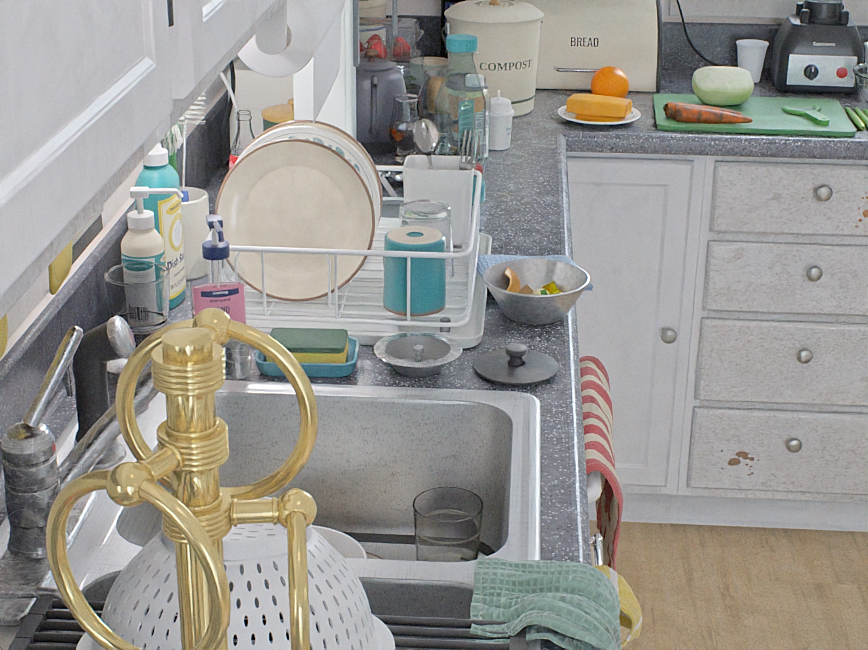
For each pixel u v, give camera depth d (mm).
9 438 1340
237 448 1765
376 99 2628
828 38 3105
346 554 1672
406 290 1881
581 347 3038
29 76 717
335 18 1955
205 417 753
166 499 714
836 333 2981
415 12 3398
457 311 1974
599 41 3144
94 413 1550
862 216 2883
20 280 759
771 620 2937
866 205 2874
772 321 2990
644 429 3099
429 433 1741
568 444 1628
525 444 1620
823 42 3106
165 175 1924
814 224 2896
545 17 3172
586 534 1458
